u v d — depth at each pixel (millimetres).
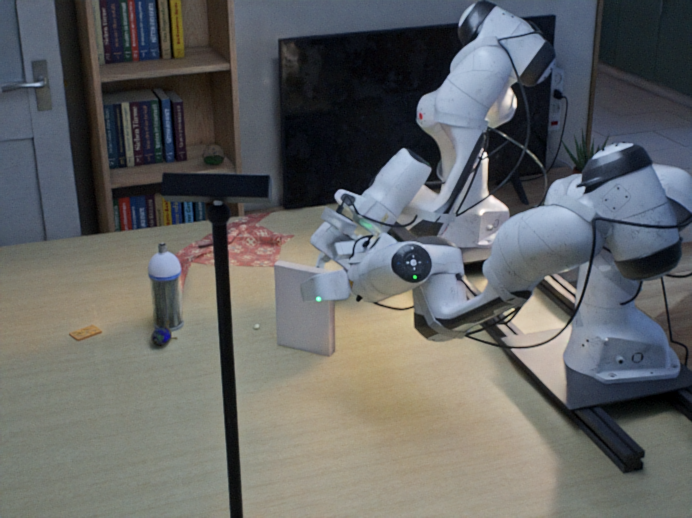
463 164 2252
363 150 3565
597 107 6502
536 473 1894
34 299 2548
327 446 1977
